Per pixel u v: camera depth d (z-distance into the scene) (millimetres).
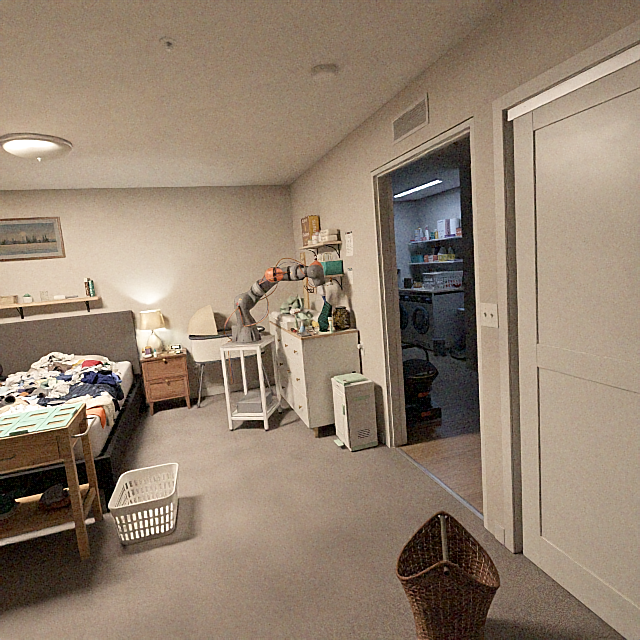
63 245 4295
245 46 1828
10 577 2102
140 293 4594
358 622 1675
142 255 4565
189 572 2034
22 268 4214
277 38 1785
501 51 1707
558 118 1512
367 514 2379
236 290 4932
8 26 1553
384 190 2966
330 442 3371
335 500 2545
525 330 1779
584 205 1465
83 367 3553
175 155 3403
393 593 1805
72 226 4323
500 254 1830
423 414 3548
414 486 2628
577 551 1668
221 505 2593
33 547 2329
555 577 1783
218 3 1520
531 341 1755
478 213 1950
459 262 6434
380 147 2770
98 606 1868
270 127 2913
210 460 3226
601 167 1391
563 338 1612
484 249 1940
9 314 4214
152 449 3521
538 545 1855
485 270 1950
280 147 3422
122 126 2662
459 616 1430
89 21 1563
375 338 3200
